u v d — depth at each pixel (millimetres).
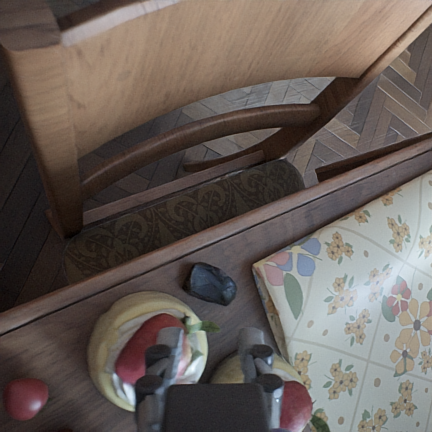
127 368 235
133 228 565
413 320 428
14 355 258
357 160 765
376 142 1422
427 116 1555
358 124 1384
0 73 888
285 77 417
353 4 336
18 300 891
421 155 447
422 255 423
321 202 379
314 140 1292
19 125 902
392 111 1465
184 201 604
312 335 356
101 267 542
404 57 1503
